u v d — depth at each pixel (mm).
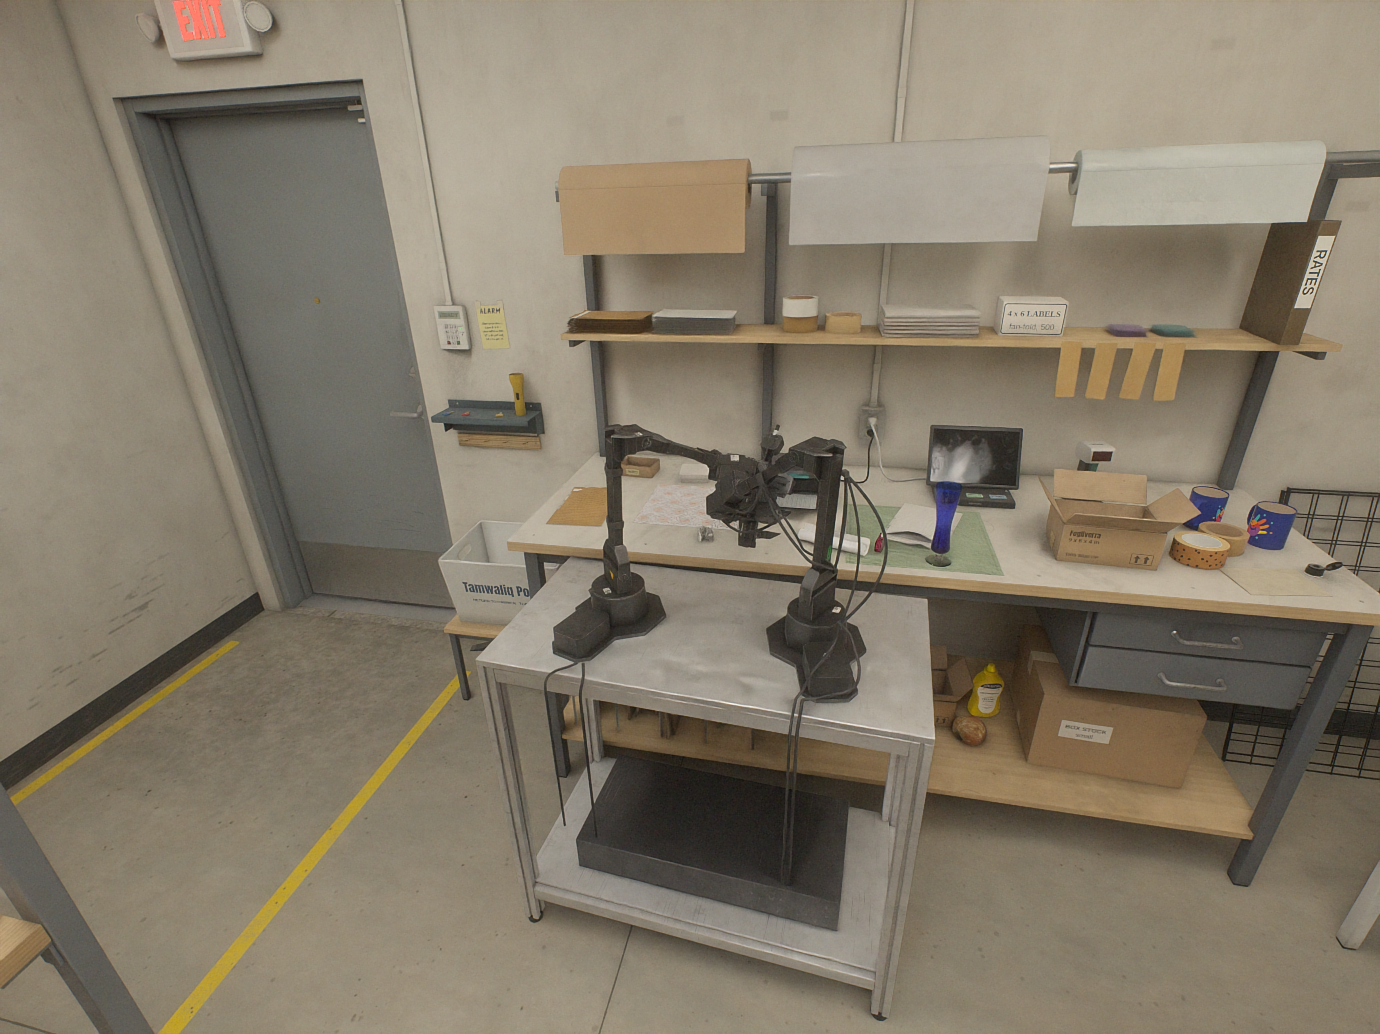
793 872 1642
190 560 2877
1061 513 1791
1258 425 2001
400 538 3095
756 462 1600
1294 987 1609
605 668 1408
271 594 3216
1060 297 1870
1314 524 2080
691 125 2000
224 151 2509
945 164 1654
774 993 1628
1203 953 1686
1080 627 1717
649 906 1679
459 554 2865
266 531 3094
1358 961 1659
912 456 2266
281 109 2357
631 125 2035
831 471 1273
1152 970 1652
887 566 1680
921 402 2186
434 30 2045
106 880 1954
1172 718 1837
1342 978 1624
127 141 2418
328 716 2564
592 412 2456
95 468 2482
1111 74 1740
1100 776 1964
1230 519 1866
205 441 2907
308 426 2947
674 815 1804
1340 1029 1526
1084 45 1728
